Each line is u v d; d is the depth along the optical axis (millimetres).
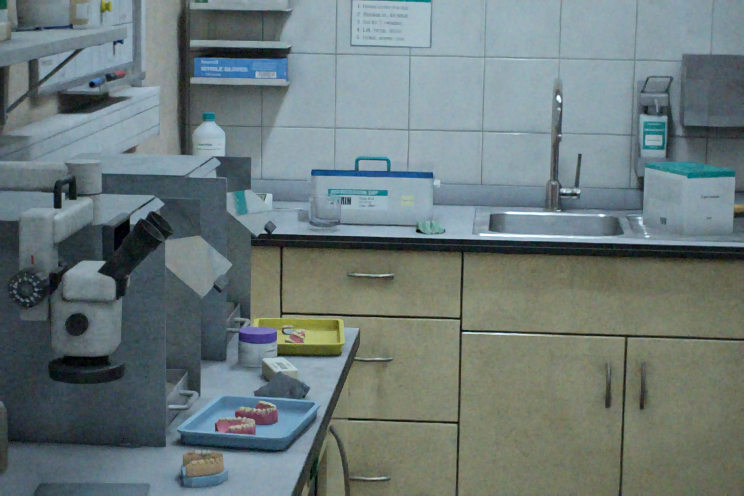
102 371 2224
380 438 4562
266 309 4532
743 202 4968
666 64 4938
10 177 2412
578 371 4497
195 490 2362
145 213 2670
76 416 2566
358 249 4490
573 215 4879
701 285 4441
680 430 4502
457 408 4536
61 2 3143
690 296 4447
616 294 4460
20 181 2414
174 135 4959
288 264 4509
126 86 4320
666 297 4452
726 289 4438
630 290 4456
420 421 4559
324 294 4515
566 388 4506
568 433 4524
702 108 4829
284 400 2750
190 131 5065
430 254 4479
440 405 4537
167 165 3188
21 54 2605
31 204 2687
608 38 4939
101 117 3790
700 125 4836
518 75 4973
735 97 4935
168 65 4843
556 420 4521
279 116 5040
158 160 3259
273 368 2934
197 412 2667
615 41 4939
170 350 2839
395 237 4458
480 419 4535
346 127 5031
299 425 2608
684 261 4434
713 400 4484
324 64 5008
